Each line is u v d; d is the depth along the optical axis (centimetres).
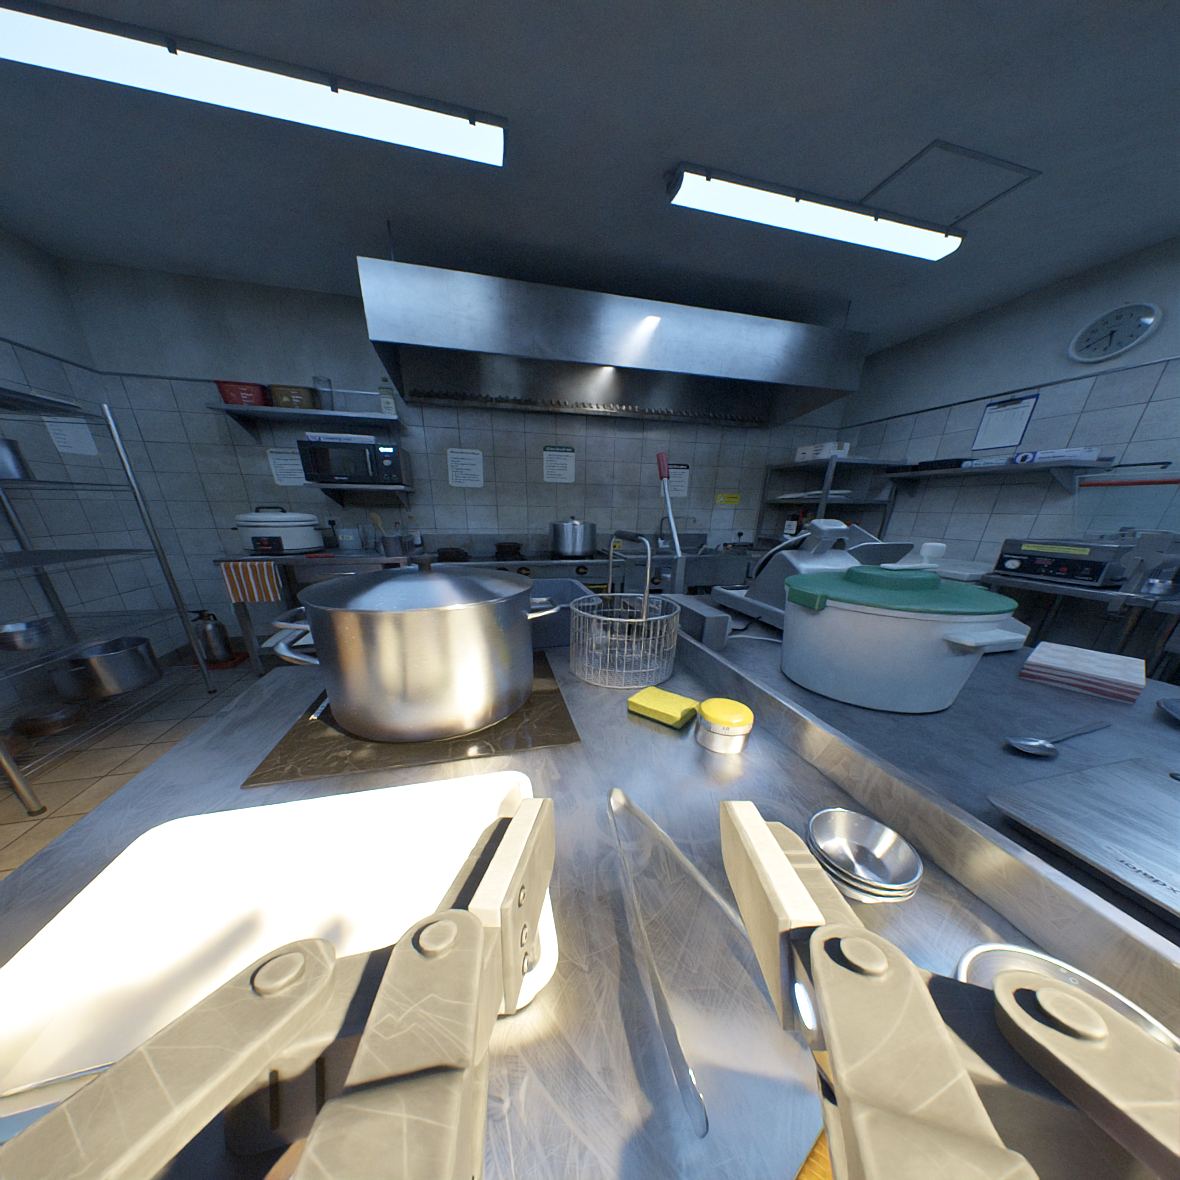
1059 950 24.8
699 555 256.7
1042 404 196.6
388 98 106.0
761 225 154.5
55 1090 18.8
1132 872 28.7
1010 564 172.1
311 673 65.5
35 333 171.3
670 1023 20.3
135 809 36.2
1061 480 182.7
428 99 107.9
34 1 88.0
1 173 135.2
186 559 235.5
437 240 166.2
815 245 165.7
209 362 207.5
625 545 296.7
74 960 23.2
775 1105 18.8
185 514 227.6
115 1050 20.2
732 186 132.1
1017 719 54.3
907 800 33.6
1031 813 34.2
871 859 30.5
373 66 100.3
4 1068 19.4
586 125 115.0
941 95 105.2
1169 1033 18.5
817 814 32.2
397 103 107.0
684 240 163.8
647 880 30.1
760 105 108.5
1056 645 74.3
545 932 23.0
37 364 170.7
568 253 173.4
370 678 41.9
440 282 160.8
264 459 227.4
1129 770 40.2
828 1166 13.0
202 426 215.5
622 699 58.2
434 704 43.8
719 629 76.7
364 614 39.1
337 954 24.6
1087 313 180.6
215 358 207.5
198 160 128.9
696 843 33.4
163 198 145.3
